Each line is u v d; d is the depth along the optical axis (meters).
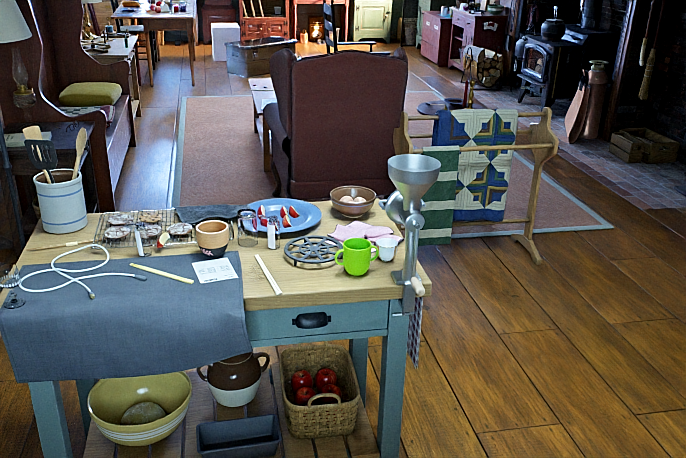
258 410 2.241
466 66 7.704
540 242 4.017
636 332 3.159
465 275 3.623
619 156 5.473
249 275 1.804
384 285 1.772
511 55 7.651
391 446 2.080
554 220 4.303
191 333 1.639
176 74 7.934
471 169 3.564
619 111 5.763
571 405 2.672
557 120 6.486
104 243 1.923
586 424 2.574
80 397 2.318
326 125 3.646
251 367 2.222
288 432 2.150
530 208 3.786
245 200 4.486
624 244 4.019
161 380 2.229
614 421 2.594
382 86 3.579
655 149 5.318
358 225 2.108
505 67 7.795
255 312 1.790
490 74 7.541
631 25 5.454
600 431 2.541
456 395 2.711
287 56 3.528
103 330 1.641
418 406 2.643
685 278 3.652
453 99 4.254
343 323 1.859
